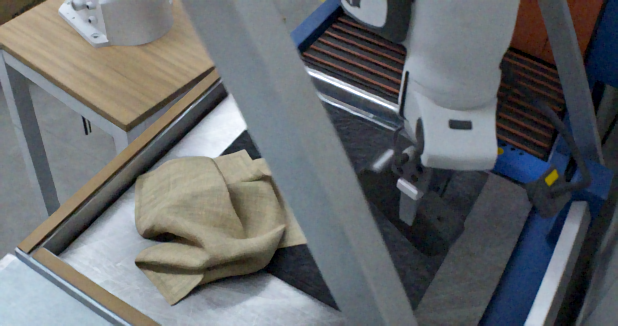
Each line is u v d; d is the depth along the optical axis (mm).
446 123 538
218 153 952
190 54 1125
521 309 760
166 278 808
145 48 1143
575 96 759
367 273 407
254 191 845
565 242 707
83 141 2184
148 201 878
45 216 1572
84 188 871
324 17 1120
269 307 774
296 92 364
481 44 494
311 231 412
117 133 1046
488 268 789
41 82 1154
